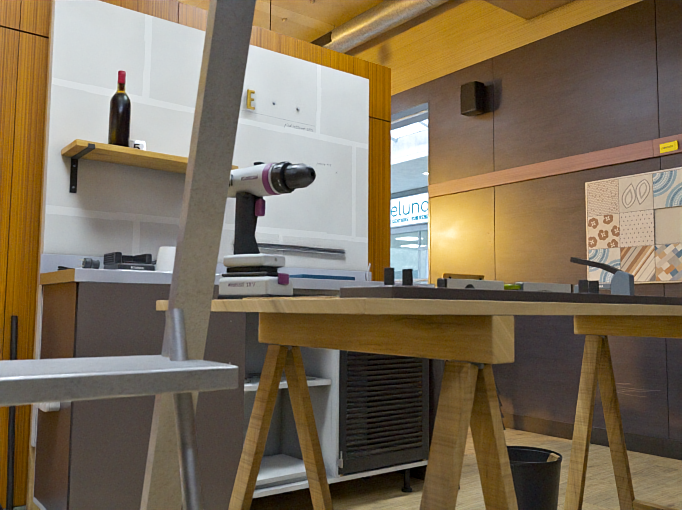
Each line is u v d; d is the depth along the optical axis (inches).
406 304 29.61
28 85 94.45
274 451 109.82
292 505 101.88
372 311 28.35
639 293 145.20
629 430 145.18
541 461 97.26
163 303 45.71
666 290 140.48
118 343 76.38
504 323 33.79
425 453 109.61
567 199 161.15
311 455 50.63
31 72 94.81
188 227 31.38
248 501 46.66
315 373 103.74
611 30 154.38
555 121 165.23
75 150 89.18
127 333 76.64
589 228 155.44
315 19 221.86
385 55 220.17
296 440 106.87
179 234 31.82
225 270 106.60
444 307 31.12
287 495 107.31
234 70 30.90
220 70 30.49
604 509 101.39
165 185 101.85
